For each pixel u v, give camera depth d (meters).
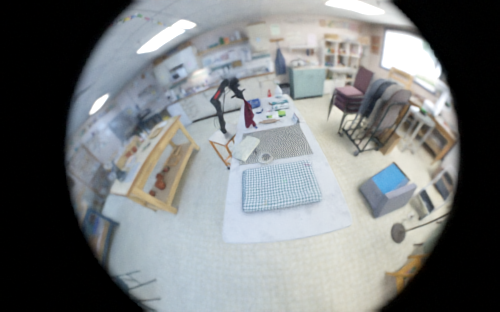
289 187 0.689
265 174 0.785
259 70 2.857
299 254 0.899
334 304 0.449
